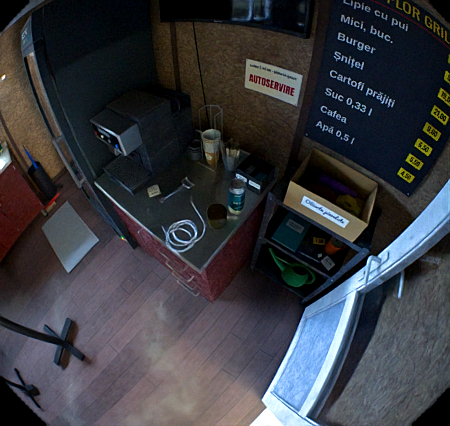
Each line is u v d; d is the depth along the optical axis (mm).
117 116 852
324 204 808
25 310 1316
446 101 407
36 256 1673
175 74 1141
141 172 1054
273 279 1576
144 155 978
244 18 632
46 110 1013
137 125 821
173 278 1680
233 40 806
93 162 1042
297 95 838
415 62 414
